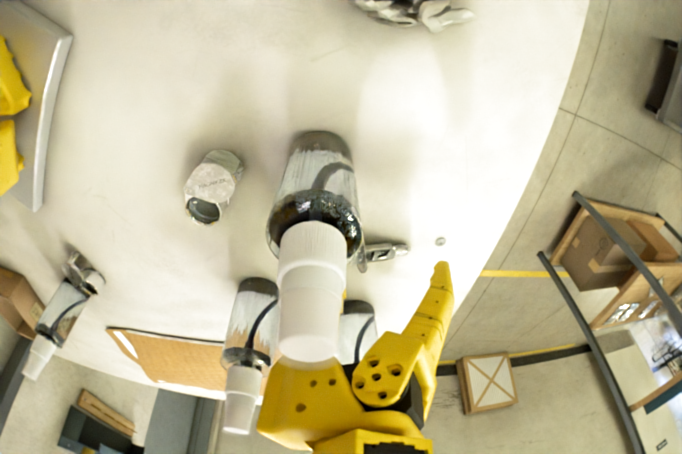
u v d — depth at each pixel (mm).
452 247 209
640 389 1818
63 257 209
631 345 2294
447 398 2101
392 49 126
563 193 1240
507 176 172
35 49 88
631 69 799
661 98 850
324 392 98
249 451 1617
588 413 1876
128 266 215
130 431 679
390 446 73
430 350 112
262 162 163
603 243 1088
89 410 509
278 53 126
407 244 206
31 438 290
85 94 124
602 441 1611
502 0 106
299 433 94
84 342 322
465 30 118
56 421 385
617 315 998
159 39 113
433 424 1916
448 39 122
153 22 107
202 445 1477
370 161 165
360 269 198
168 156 157
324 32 120
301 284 80
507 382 2096
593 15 693
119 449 600
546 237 1426
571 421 1840
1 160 89
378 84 138
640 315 1062
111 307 256
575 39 112
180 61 123
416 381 112
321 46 125
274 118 147
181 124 145
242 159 161
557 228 1387
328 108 145
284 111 145
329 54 127
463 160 165
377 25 118
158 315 261
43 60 94
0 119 107
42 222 181
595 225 1147
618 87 867
